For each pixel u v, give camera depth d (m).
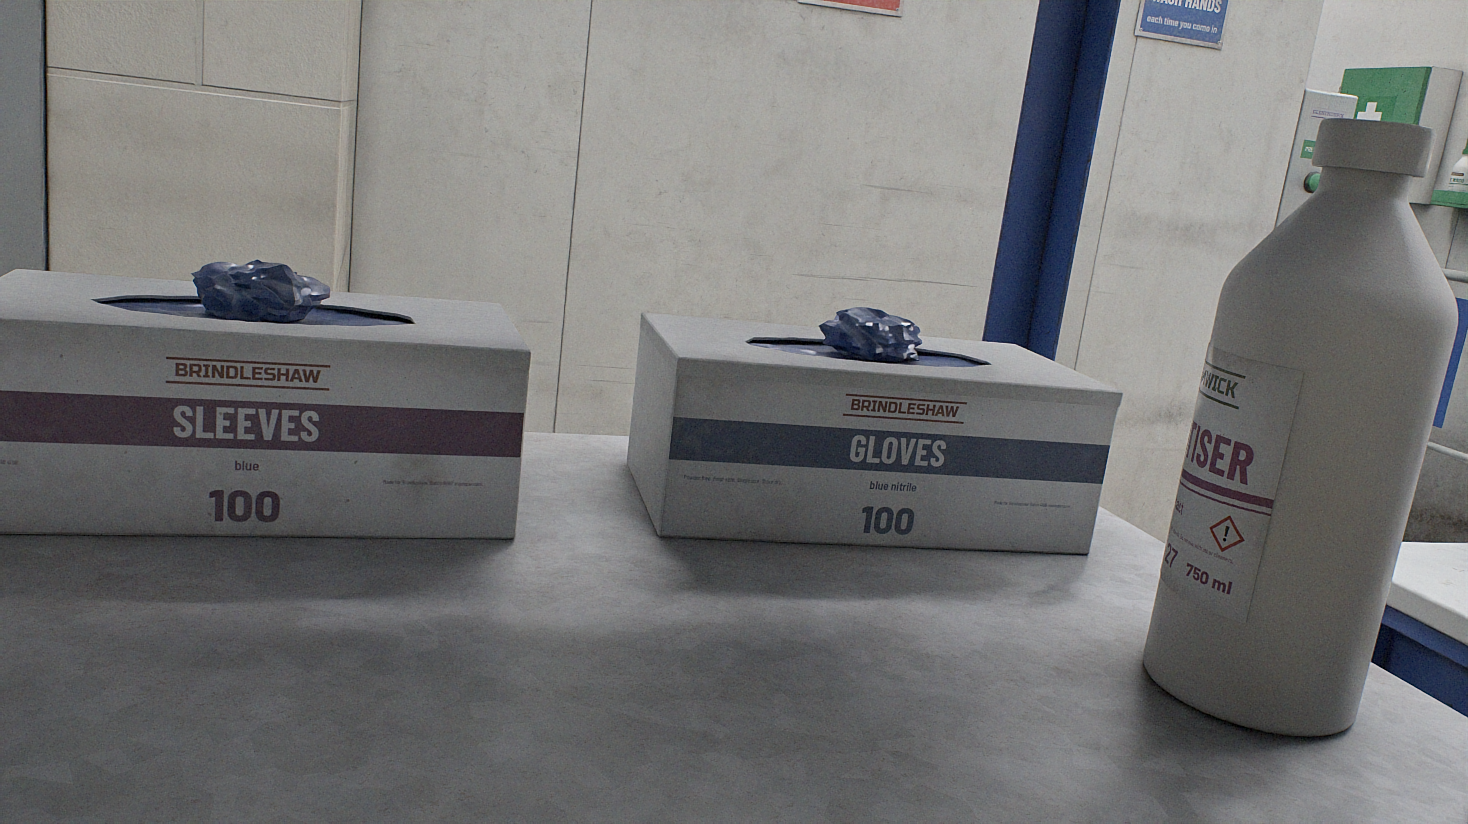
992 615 0.494
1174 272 2.634
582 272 2.269
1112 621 0.504
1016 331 0.766
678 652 0.422
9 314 0.443
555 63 2.159
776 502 0.546
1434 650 0.911
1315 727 0.411
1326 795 0.376
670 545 0.530
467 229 2.190
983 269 2.502
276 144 1.331
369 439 0.484
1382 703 0.453
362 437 0.483
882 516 0.559
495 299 2.236
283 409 0.471
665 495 0.534
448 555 0.487
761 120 2.291
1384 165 0.387
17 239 1.278
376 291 2.173
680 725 0.371
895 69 2.340
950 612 0.491
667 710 0.379
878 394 0.543
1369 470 0.390
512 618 0.434
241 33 1.294
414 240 2.169
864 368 0.547
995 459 0.564
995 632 0.476
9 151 1.256
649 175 2.258
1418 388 0.386
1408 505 0.404
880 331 0.580
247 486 0.474
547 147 2.193
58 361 0.443
